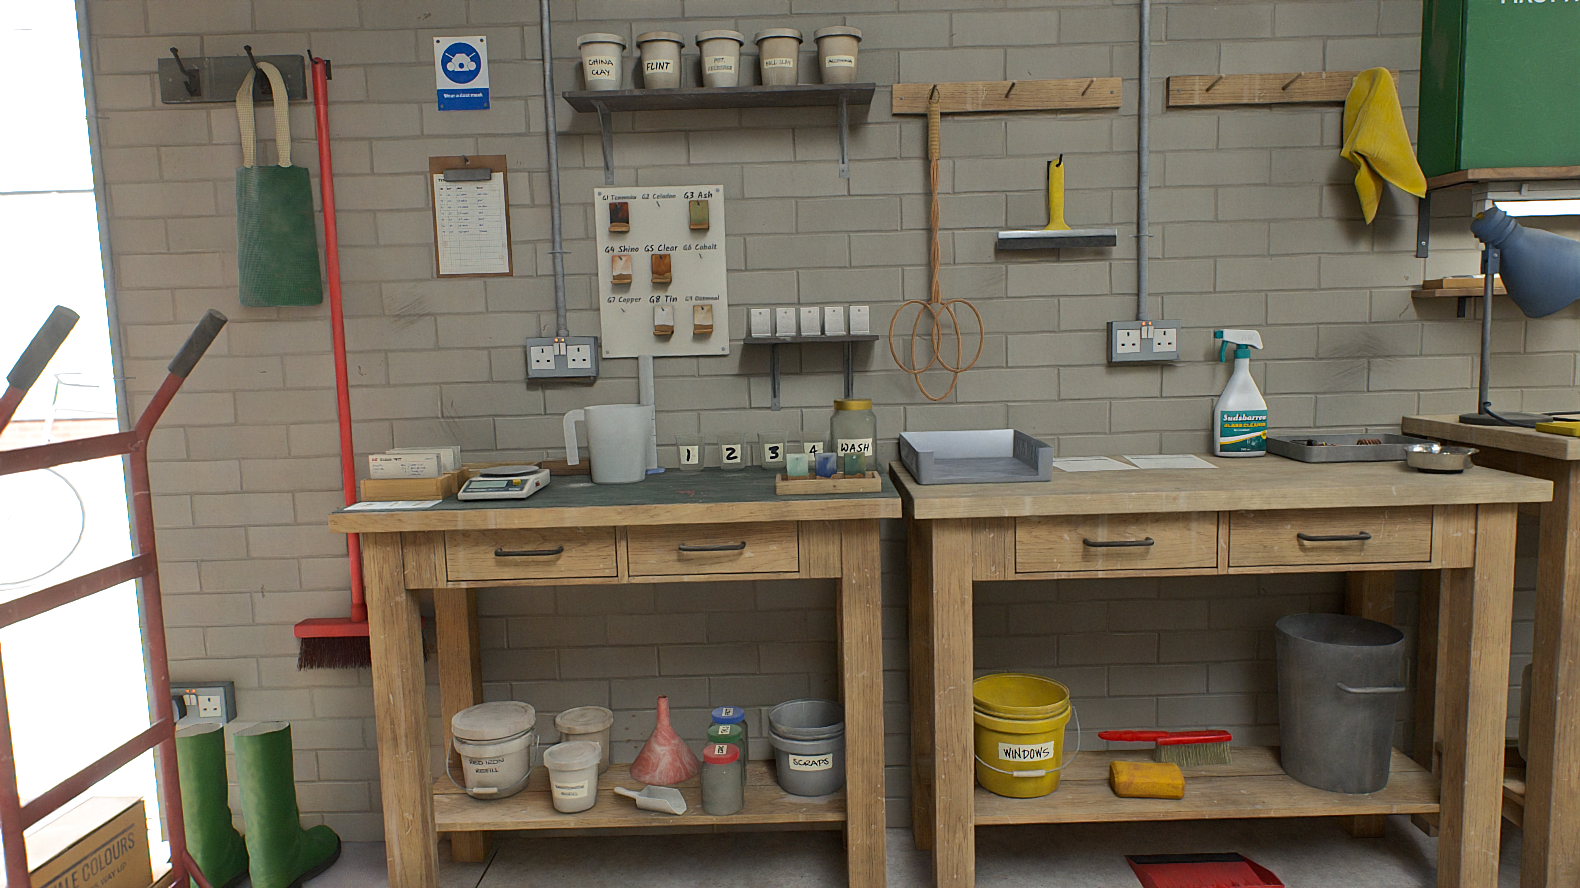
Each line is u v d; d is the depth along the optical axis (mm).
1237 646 2321
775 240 2217
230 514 2286
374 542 1851
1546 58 2029
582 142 2193
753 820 1987
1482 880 1893
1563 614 1844
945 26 2166
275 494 2281
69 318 1298
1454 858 1908
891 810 2366
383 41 2170
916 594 2200
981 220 2212
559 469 2201
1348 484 1797
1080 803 1993
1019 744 1994
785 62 2067
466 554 1857
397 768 1900
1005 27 2166
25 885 1393
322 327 2239
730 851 2286
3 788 1369
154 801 2615
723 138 2192
